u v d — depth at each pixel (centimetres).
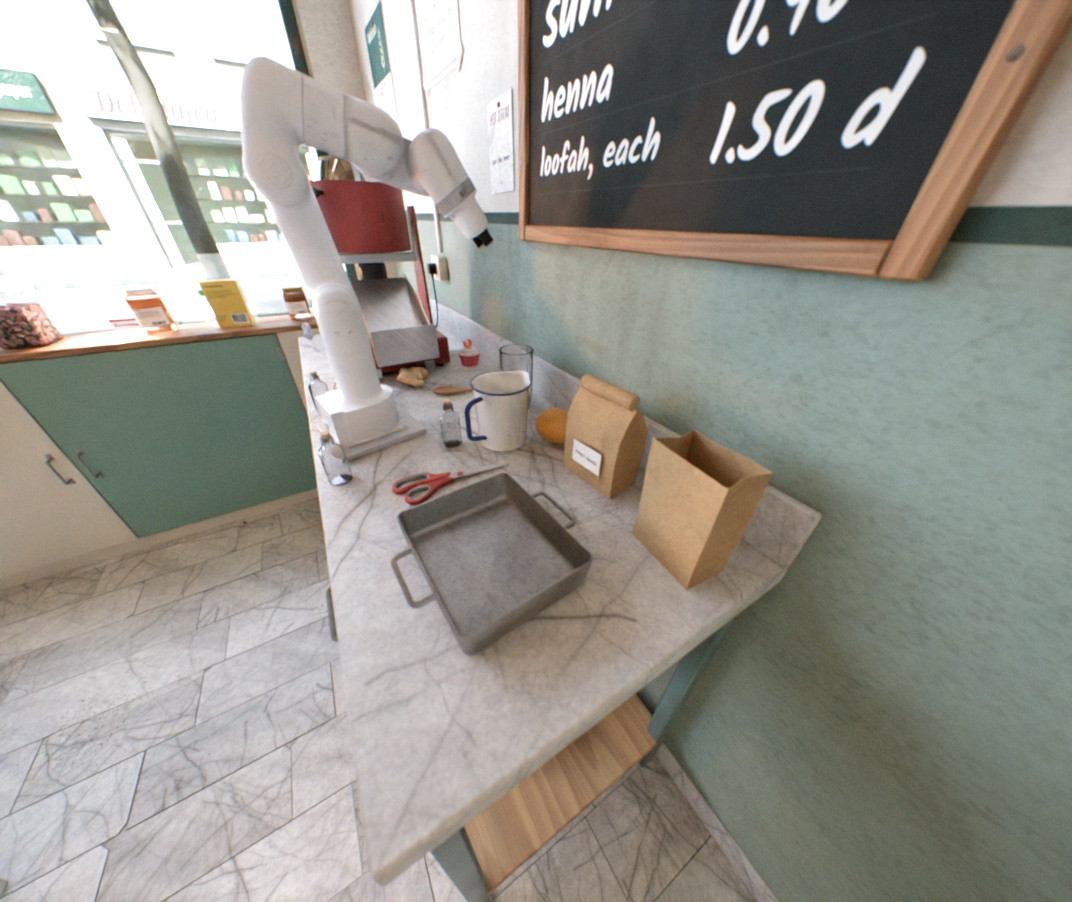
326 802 87.9
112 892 75.9
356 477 65.0
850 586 43.7
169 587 138.0
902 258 30.9
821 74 32.7
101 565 146.2
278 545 156.0
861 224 33.2
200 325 137.3
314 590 137.5
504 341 104.3
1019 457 29.8
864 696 45.8
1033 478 29.5
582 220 64.0
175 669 113.1
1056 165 24.9
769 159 37.9
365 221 90.4
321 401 71.3
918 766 42.6
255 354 138.4
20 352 108.7
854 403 38.4
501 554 50.1
